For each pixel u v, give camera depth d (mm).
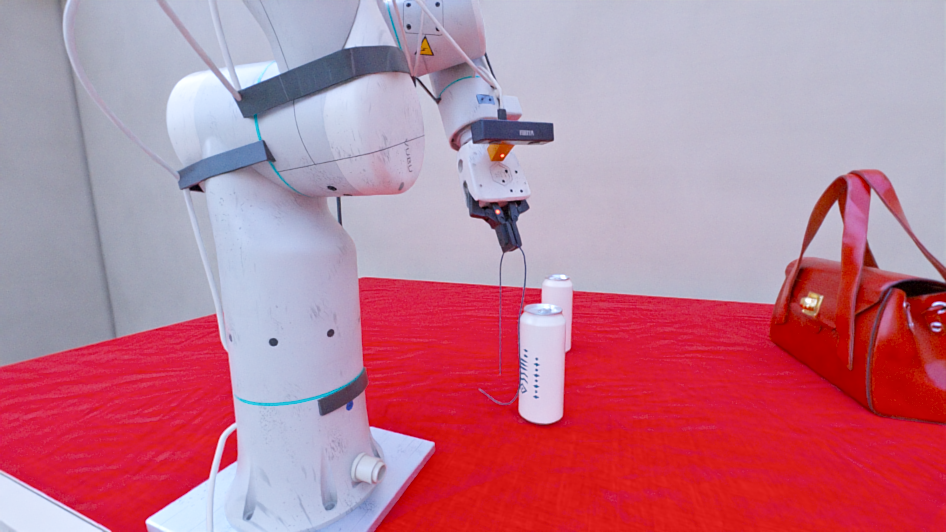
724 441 476
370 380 661
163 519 343
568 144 1470
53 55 2570
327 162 283
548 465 433
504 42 1504
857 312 563
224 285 316
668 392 608
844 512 362
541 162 1520
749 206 1279
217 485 386
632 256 1443
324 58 251
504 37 1501
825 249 1219
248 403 325
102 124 2616
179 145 307
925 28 1061
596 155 1438
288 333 314
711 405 566
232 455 455
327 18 252
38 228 2544
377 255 1896
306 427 331
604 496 385
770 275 1285
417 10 464
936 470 420
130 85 2436
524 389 517
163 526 335
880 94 1116
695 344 831
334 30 256
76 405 580
